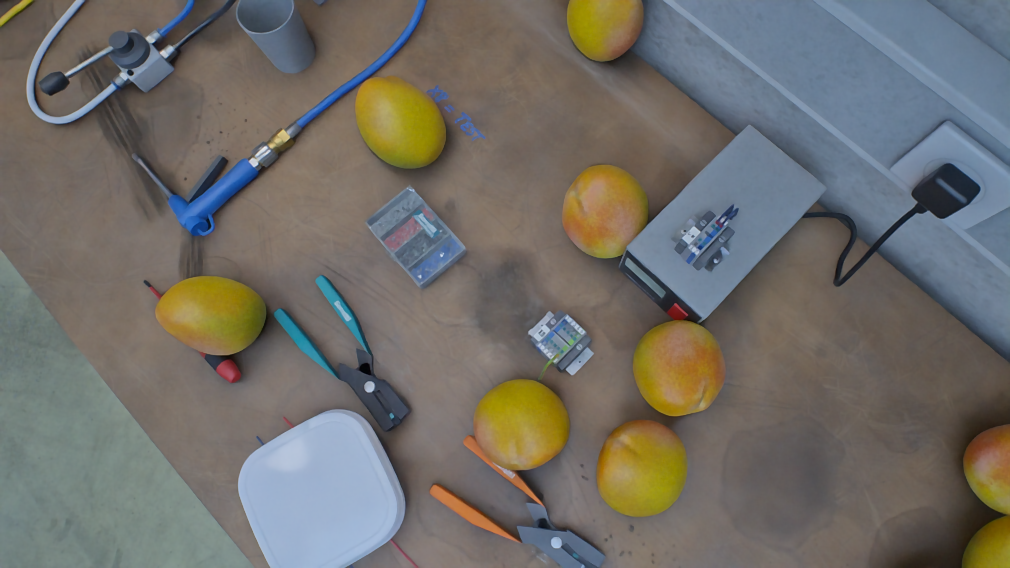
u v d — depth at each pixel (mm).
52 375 1663
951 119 488
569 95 802
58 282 767
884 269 732
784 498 677
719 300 645
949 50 476
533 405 614
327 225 772
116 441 1615
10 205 795
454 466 698
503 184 776
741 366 712
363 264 758
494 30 829
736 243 659
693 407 614
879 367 706
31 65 835
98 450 1611
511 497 688
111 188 795
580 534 676
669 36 769
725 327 723
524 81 809
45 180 802
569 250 752
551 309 736
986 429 685
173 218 782
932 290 746
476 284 747
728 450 691
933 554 657
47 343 1685
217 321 651
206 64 833
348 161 791
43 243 781
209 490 701
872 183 690
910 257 733
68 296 763
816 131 697
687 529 673
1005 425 626
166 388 731
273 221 776
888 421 691
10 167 808
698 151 777
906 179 558
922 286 755
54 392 1652
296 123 787
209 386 729
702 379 616
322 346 736
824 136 693
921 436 686
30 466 1608
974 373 700
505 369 721
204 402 725
